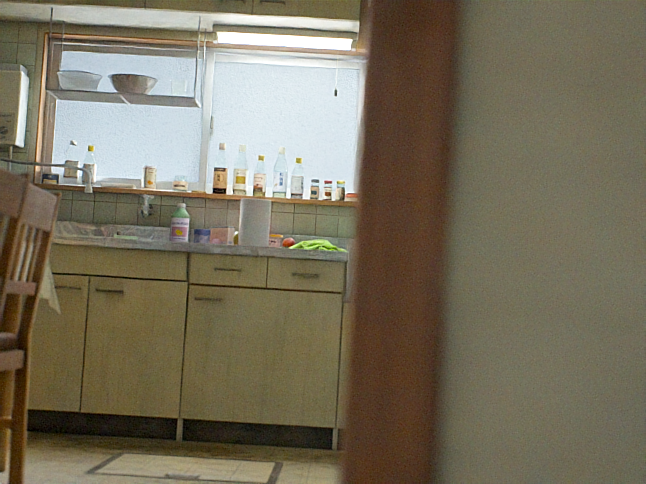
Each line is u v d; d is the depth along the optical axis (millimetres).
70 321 4825
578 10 1294
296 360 4805
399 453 1252
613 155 1283
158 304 4826
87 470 3806
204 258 4836
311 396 4795
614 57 1290
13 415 3390
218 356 4809
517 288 1274
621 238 1277
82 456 4151
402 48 1280
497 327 1272
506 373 1269
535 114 1287
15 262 3149
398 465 1251
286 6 5084
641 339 1269
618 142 1284
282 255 4818
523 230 1278
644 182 1281
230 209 5385
